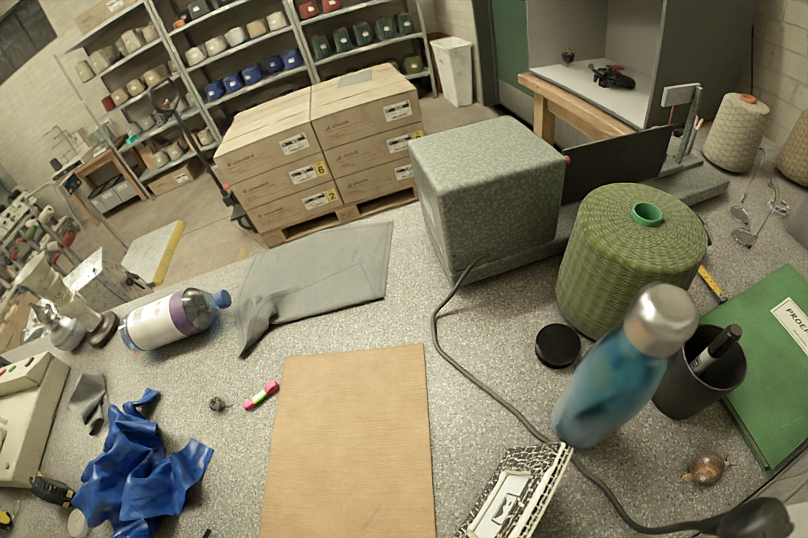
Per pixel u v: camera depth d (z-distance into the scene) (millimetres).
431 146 447
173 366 523
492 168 381
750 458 239
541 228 447
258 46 3110
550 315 445
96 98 2877
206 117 2978
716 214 486
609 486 281
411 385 419
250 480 367
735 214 473
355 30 2833
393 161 1939
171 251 2462
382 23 2798
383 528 303
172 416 451
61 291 516
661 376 183
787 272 351
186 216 2868
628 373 188
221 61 3106
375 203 2227
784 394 254
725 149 524
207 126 3276
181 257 2397
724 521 101
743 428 260
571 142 2111
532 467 243
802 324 294
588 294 359
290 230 2274
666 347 155
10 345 1465
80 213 3765
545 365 397
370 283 558
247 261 680
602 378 209
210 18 2733
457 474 334
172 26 2676
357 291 550
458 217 400
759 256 403
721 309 356
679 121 742
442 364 434
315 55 3222
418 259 575
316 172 1876
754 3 489
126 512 283
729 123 492
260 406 442
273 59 2982
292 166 1813
